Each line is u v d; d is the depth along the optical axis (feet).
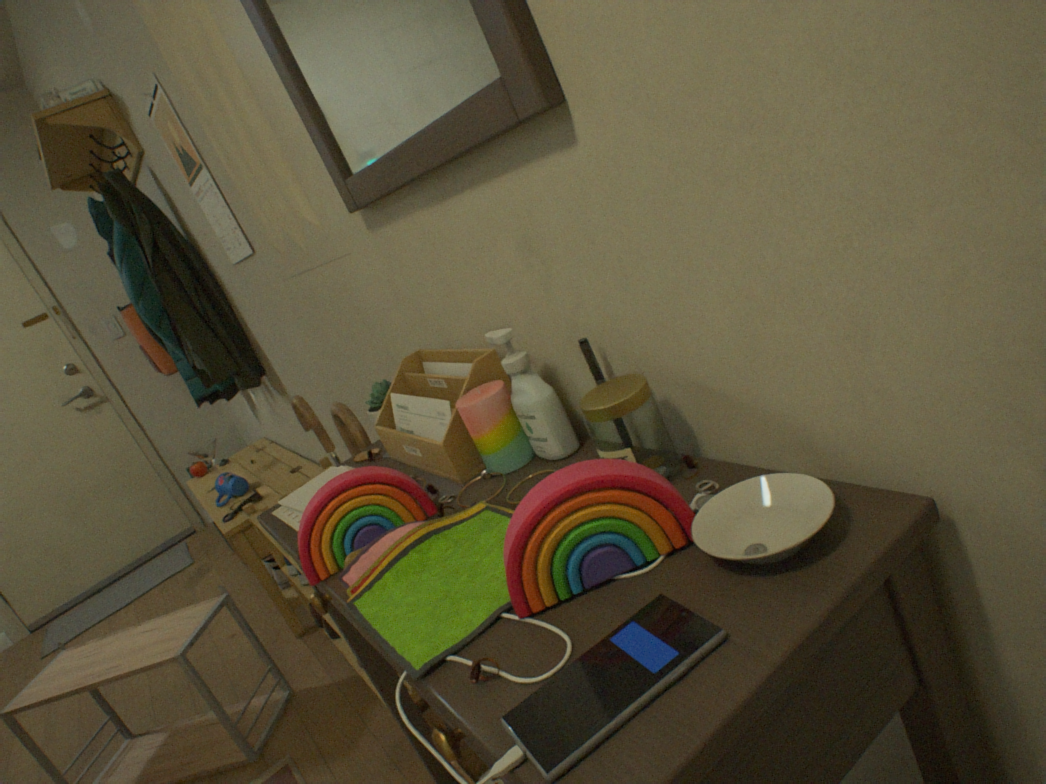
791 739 1.650
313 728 6.655
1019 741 2.026
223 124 4.805
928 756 2.026
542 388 2.828
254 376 8.165
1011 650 1.880
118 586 12.903
